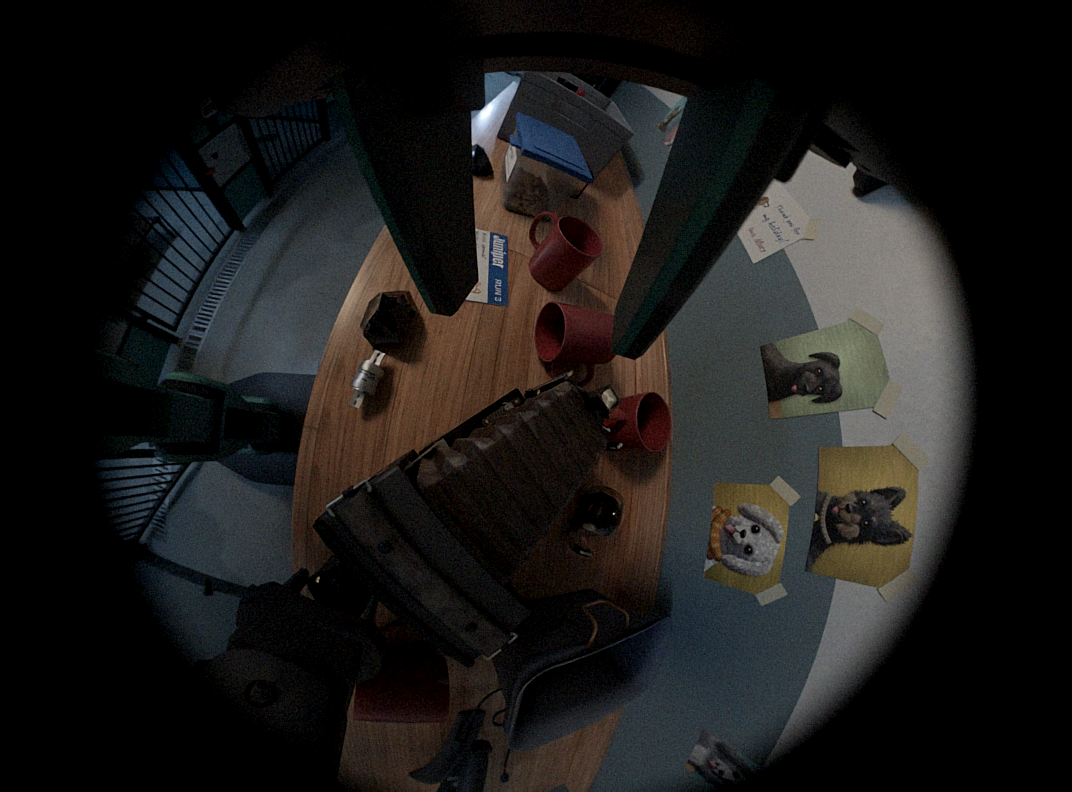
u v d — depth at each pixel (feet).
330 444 0.656
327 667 0.208
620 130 1.175
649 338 0.167
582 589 0.966
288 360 2.607
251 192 1.976
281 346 2.569
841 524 0.357
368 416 0.736
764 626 0.431
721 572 0.675
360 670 0.289
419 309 0.884
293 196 2.723
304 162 2.807
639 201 1.614
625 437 0.923
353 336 0.750
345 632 0.316
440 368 0.886
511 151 0.990
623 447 0.974
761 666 0.353
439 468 0.436
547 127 0.932
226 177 1.343
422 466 0.513
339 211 3.193
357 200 3.383
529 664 0.424
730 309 0.903
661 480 1.057
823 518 0.416
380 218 3.580
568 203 1.484
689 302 1.136
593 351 0.970
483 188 1.157
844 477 0.391
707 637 0.588
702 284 1.060
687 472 0.988
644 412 1.098
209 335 1.915
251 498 1.995
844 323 0.438
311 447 0.622
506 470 0.485
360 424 0.718
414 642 0.601
